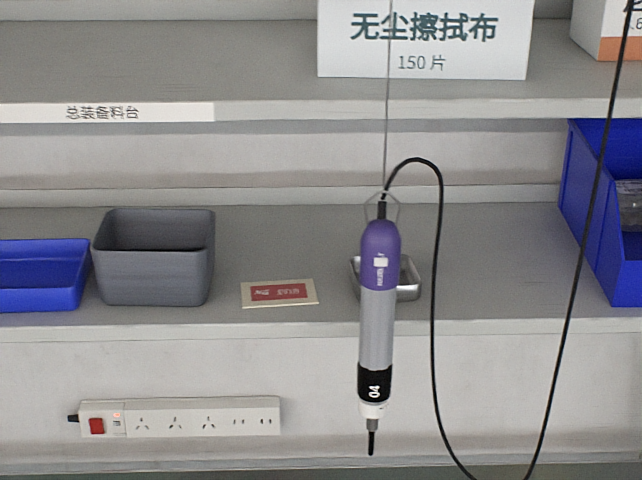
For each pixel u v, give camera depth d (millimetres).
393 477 1388
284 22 1076
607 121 793
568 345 1396
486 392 1432
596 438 1483
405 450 1481
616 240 969
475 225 1150
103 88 869
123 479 1371
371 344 877
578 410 1455
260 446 1467
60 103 836
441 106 850
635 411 1460
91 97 847
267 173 1246
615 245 972
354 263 1037
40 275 1032
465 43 879
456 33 875
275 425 1410
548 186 1199
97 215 1169
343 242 1109
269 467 1375
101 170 1236
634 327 972
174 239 1042
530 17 866
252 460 1480
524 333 971
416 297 989
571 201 1135
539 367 1413
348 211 1183
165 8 1074
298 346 1380
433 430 1464
